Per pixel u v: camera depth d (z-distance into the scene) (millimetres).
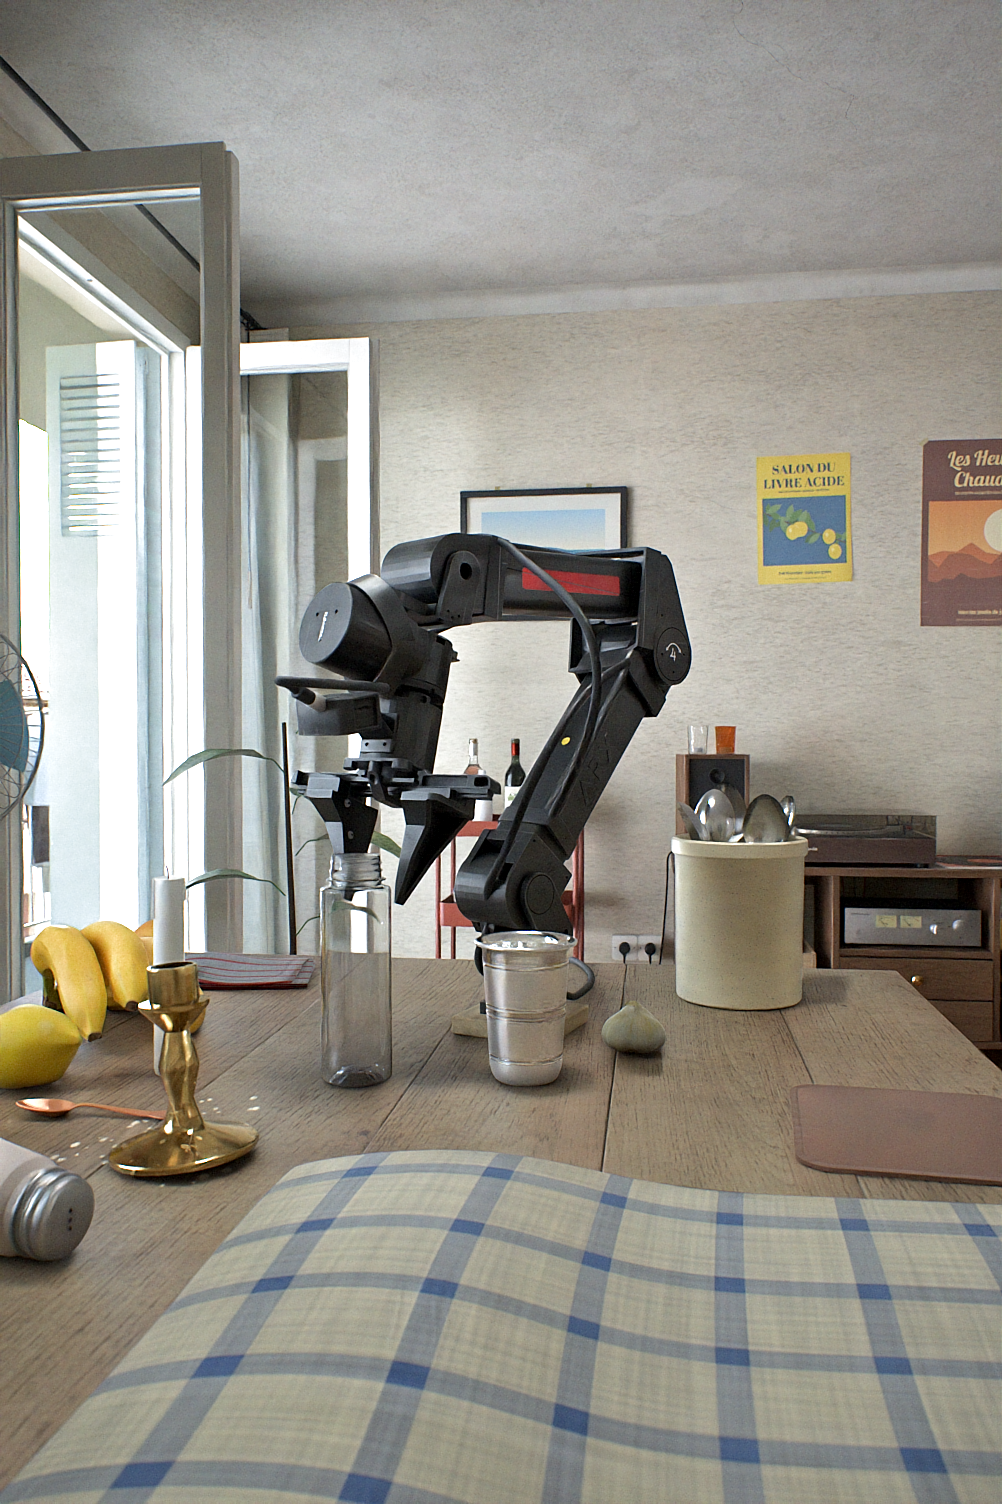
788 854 1019
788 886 1025
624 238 3407
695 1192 597
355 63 2526
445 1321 430
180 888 826
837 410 3704
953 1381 415
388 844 1984
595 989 1109
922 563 3676
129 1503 334
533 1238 511
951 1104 748
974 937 3325
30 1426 403
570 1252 505
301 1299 446
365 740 835
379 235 3386
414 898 3928
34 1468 364
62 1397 420
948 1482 359
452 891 3819
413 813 804
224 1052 886
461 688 3892
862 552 3702
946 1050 890
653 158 2939
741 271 3648
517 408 3848
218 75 2571
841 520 3708
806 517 3723
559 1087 796
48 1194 519
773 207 3210
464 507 3861
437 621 881
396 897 811
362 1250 484
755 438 3742
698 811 1122
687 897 1047
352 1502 331
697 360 3763
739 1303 475
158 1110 747
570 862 3852
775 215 3259
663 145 2875
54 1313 482
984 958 3285
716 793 1124
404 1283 454
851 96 2657
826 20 2376
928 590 3673
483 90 2631
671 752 3798
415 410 3896
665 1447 376
